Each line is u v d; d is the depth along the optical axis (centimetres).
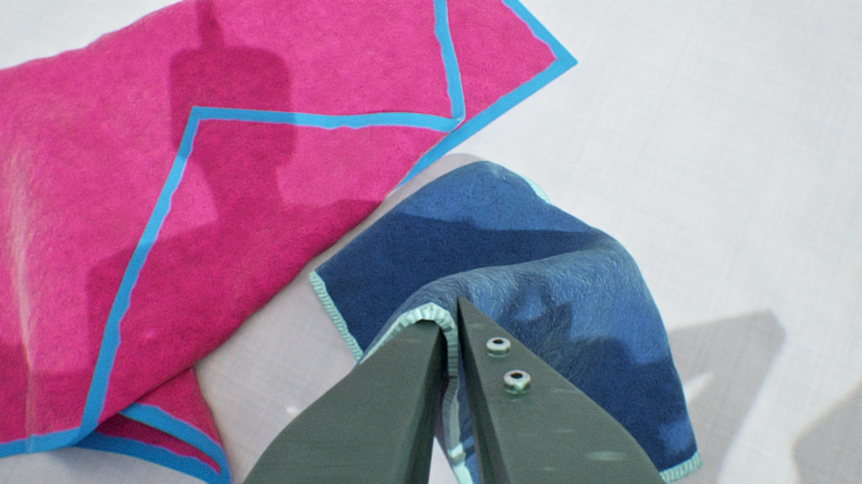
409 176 23.4
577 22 24.7
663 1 24.6
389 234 21.7
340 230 22.3
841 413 19.3
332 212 22.4
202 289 22.1
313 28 25.6
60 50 27.7
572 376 18.8
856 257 20.7
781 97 22.7
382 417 8.9
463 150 23.7
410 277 21.9
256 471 7.6
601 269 18.0
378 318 21.8
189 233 23.2
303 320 22.5
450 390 13.2
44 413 19.1
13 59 27.9
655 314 19.5
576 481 7.3
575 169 22.9
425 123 22.4
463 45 24.9
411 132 22.4
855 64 22.8
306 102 24.7
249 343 22.5
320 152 23.8
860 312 20.2
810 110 22.5
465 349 12.5
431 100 24.1
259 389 21.9
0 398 22.8
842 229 21.0
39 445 18.6
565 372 18.5
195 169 24.2
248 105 25.1
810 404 19.5
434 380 11.7
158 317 21.0
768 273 20.9
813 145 22.0
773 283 20.8
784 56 23.2
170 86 25.8
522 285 15.8
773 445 19.3
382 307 21.9
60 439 18.3
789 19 23.6
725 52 23.6
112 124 25.6
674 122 23.0
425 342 11.4
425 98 24.1
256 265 22.2
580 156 23.0
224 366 22.3
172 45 25.9
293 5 25.7
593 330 18.2
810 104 22.5
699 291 21.0
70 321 20.6
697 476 19.4
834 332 20.1
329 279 21.8
